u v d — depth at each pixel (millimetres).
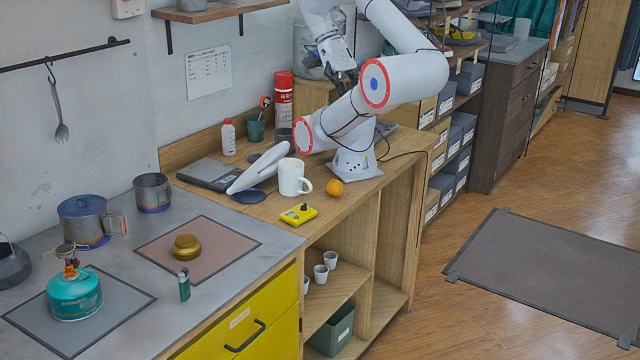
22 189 1399
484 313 2514
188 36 1736
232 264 1372
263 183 1756
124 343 1123
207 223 1532
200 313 1210
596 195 3546
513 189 3592
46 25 1333
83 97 1473
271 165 1670
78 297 1153
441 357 2267
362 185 1759
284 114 2070
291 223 1528
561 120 4740
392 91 1273
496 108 3271
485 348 2318
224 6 1658
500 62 3146
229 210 1603
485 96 3282
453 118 3247
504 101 3229
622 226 3214
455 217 3262
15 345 1109
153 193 1551
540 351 2308
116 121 1583
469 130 3249
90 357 1087
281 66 2177
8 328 1151
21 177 1388
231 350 1295
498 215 3285
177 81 1750
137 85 1610
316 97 2041
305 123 1648
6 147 1334
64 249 1142
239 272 1344
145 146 1699
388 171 1853
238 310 1316
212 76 1870
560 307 2555
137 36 1562
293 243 1460
